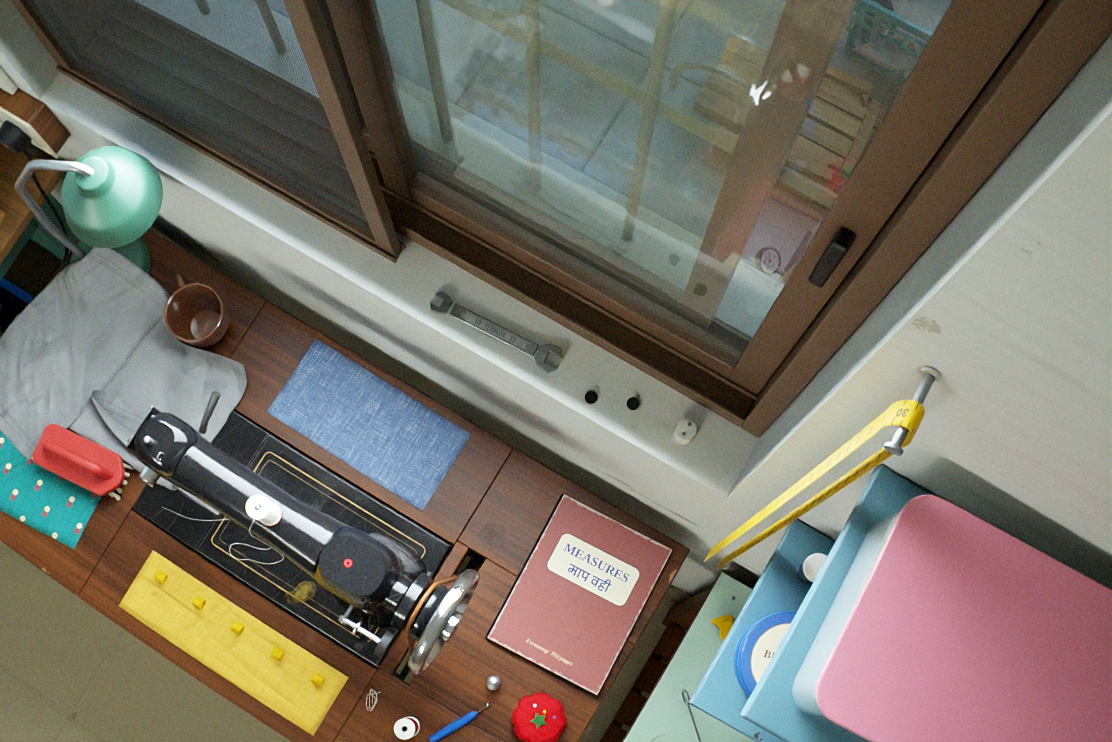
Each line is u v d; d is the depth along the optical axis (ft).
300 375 5.022
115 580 4.808
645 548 4.810
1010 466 2.252
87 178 3.921
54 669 7.121
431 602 4.029
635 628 4.778
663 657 6.668
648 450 3.989
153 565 4.824
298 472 4.899
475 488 4.913
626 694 7.121
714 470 3.974
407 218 4.100
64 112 4.289
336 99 2.960
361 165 3.361
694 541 5.096
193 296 4.988
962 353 1.925
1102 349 1.633
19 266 7.767
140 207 4.049
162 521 4.844
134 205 4.030
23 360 5.018
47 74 4.265
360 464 4.932
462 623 4.780
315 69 2.842
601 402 4.028
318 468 4.903
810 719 2.547
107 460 4.820
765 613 3.570
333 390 5.007
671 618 6.686
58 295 5.093
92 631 7.183
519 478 4.924
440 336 4.143
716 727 4.808
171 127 4.198
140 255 5.082
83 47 4.233
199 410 4.950
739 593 4.942
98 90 4.260
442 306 4.089
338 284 4.314
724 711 3.498
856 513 2.659
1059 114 1.492
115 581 4.807
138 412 4.967
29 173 3.992
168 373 5.009
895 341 2.039
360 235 4.104
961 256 1.717
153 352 5.016
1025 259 1.544
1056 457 2.080
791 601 3.578
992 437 2.174
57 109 4.295
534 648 4.712
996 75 1.739
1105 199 1.315
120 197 3.997
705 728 4.807
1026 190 1.452
